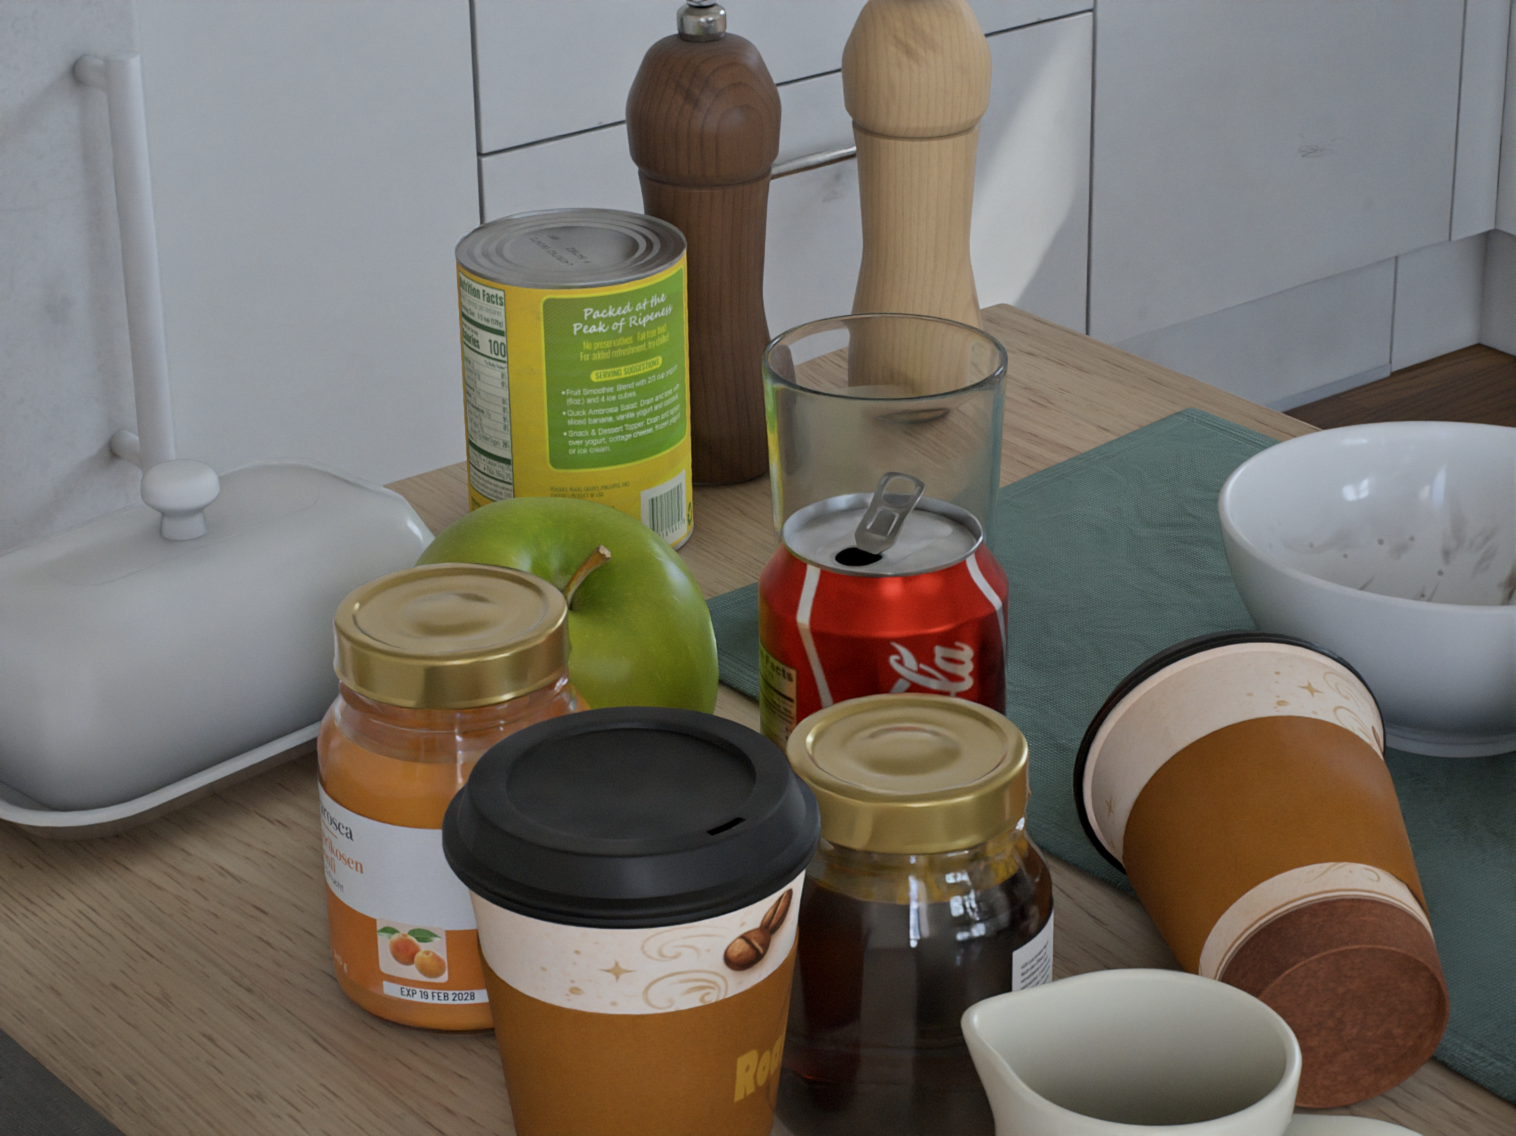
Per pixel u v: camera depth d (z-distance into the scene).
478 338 1.154
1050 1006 0.739
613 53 2.608
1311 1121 0.709
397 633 0.889
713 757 0.805
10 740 1.020
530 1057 0.791
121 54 2.201
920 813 0.817
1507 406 3.295
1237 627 1.123
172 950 0.955
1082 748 0.933
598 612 0.962
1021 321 1.384
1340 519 1.101
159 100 2.388
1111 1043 0.747
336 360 2.544
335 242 2.511
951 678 0.916
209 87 2.408
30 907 0.978
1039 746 1.050
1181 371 3.193
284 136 2.457
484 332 1.150
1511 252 3.373
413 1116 0.880
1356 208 3.169
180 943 0.959
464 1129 0.874
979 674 0.922
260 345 2.500
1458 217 3.260
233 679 1.034
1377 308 3.331
